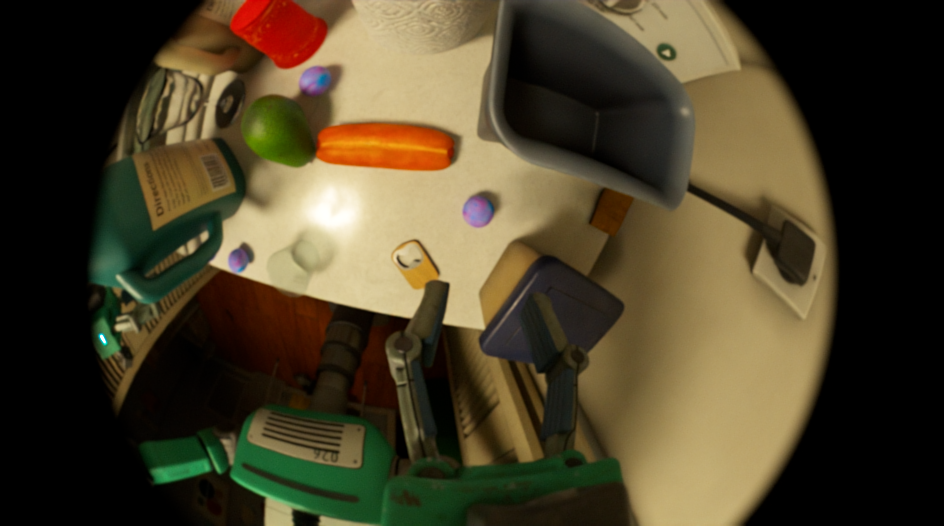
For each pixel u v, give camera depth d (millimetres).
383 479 261
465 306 326
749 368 87
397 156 184
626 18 85
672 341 237
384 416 1976
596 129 214
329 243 242
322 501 180
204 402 855
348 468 256
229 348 1347
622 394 298
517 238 284
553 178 249
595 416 333
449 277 296
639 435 226
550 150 111
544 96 190
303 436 282
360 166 190
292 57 103
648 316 296
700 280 207
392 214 241
